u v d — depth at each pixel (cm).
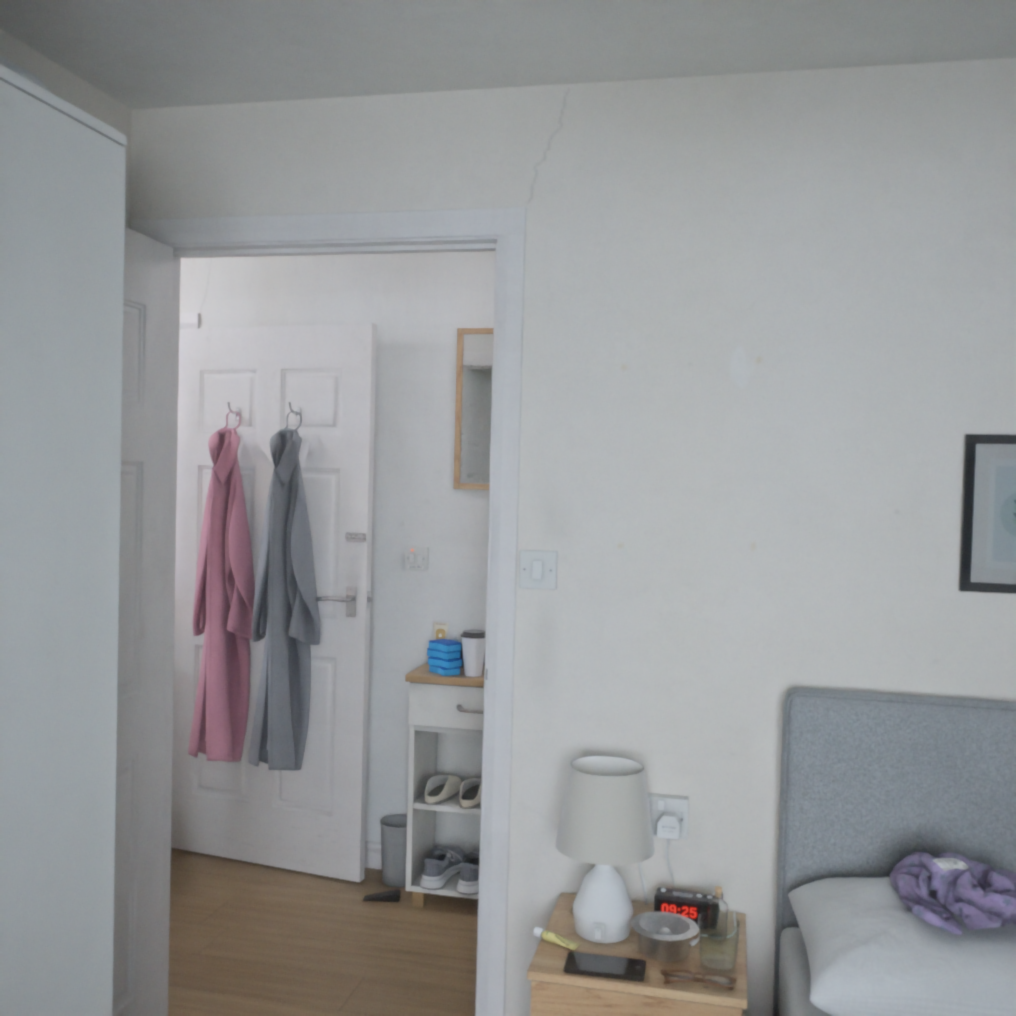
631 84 222.4
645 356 223.0
